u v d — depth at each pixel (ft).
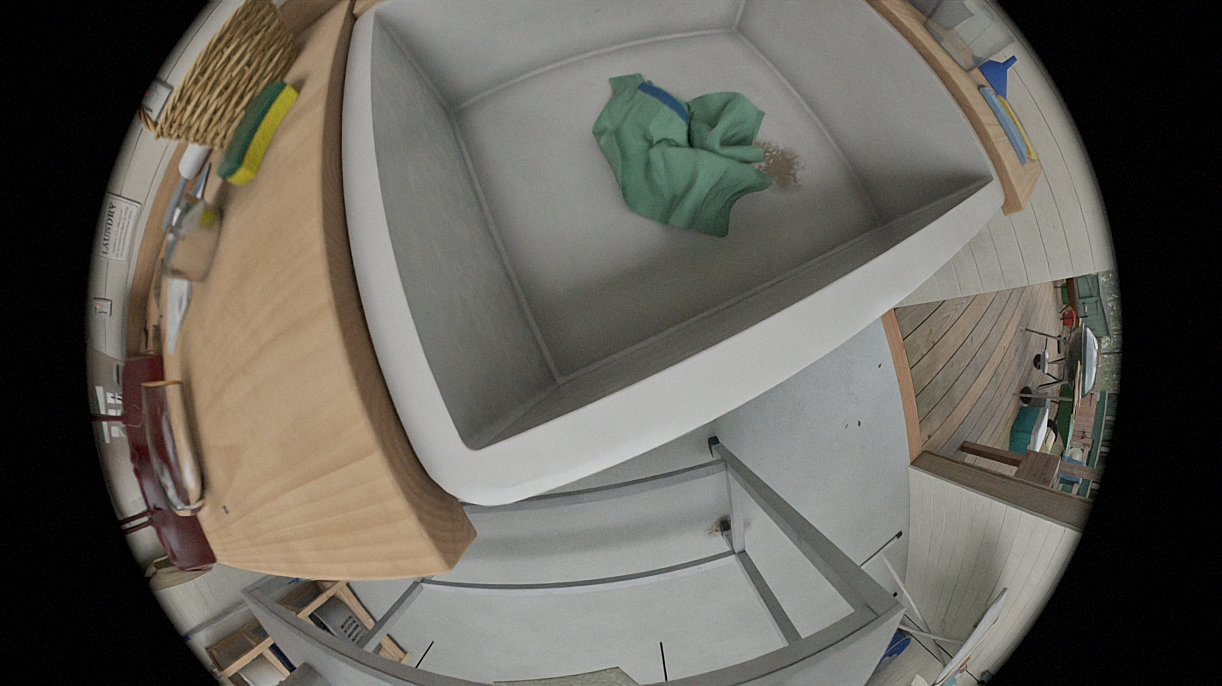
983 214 0.392
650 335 1.167
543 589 2.621
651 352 0.778
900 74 0.551
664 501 3.286
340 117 0.461
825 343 0.406
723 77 1.198
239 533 0.370
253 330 0.377
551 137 1.211
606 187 1.193
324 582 3.132
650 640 3.198
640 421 0.412
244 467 0.371
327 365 0.365
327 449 0.361
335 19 0.426
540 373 1.015
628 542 3.280
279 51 0.321
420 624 3.312
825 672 0.478
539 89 1.225
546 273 1.189
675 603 3.218
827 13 0.628
